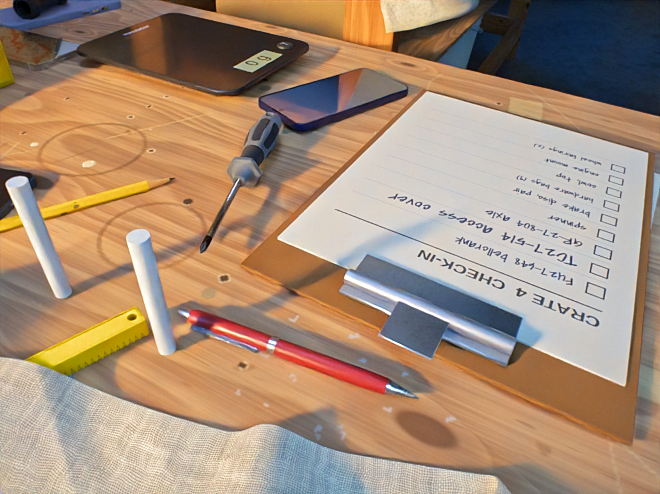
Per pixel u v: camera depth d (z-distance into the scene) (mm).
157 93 501
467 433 237
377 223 343
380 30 791
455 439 234
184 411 238
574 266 319
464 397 252
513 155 424
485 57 2554
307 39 644
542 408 249
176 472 213
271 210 363
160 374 253
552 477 222
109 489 207
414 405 247
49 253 266
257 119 469
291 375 257
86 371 252
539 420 244
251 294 299
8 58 536
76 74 529
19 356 257
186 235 337
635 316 291
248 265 308
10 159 397
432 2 681
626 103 2212
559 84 2334
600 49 2767
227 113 475
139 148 419
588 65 2556
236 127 455
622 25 3168
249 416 238
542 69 2471
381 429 237
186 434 227
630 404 245
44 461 214
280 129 456
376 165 400
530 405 250
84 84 510
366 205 358
